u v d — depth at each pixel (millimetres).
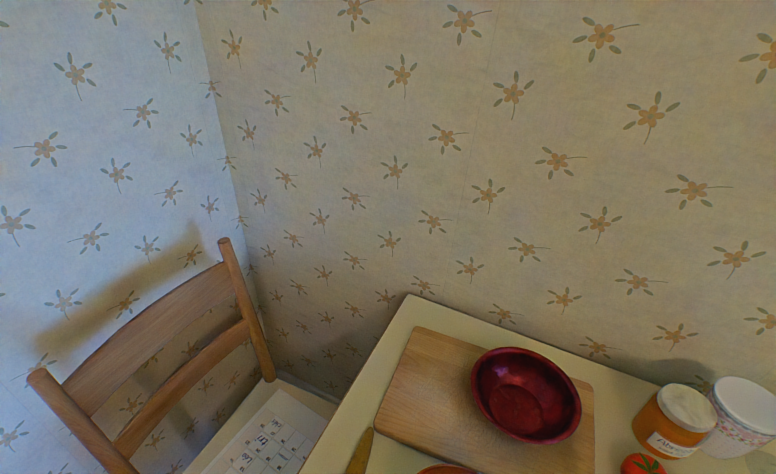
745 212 535
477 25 560
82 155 662
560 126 582
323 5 646
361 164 785
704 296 620
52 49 581
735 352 646
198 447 1217
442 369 700
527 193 661
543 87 564
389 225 839
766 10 427
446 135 670
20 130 575
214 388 1200
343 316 1099
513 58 562
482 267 787
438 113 656
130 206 769
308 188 890
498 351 670
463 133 655
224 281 799
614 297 691
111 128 692
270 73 767
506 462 580
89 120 656
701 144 516
